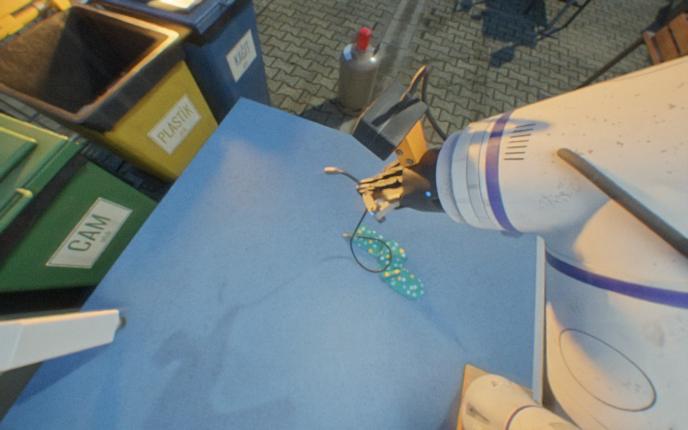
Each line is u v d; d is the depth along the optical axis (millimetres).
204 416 499
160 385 515
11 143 535
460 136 172
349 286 629
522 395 492
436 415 527
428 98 1952
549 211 124
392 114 195
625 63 2406
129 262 614
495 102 1994
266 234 670
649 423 101
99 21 846
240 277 619
